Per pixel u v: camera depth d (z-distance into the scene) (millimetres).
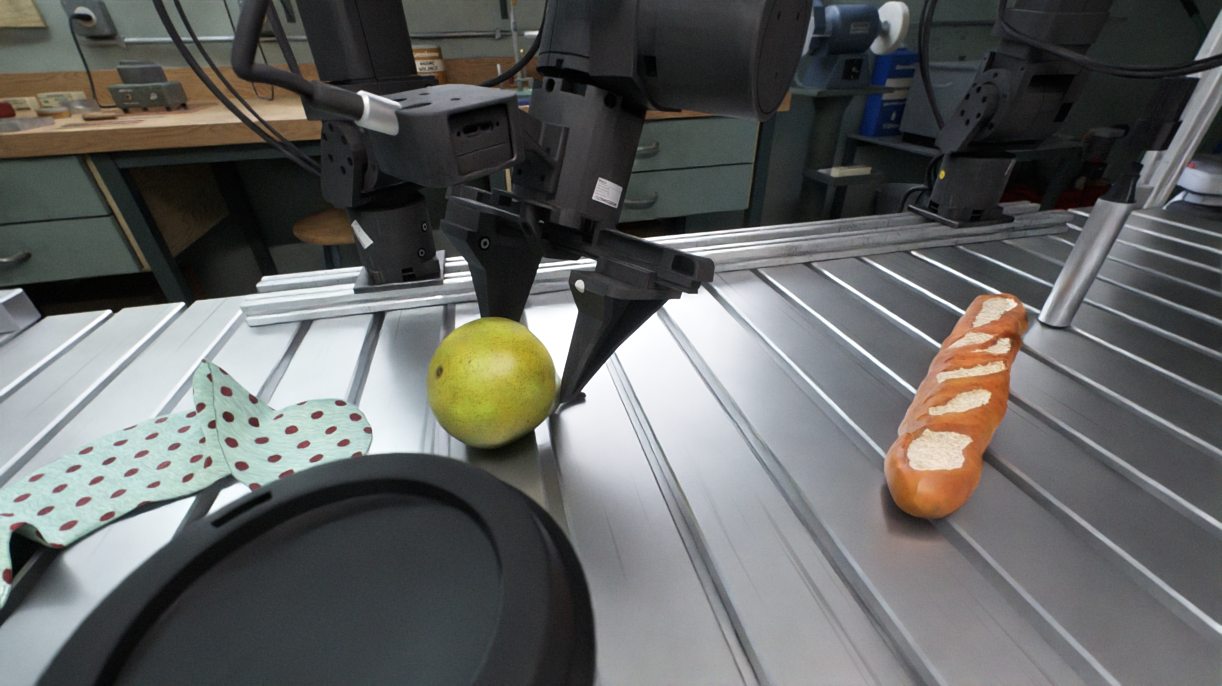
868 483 252
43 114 1219
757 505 241
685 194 1494
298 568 88
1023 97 437
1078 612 194
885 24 1687
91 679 70
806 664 180
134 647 76
